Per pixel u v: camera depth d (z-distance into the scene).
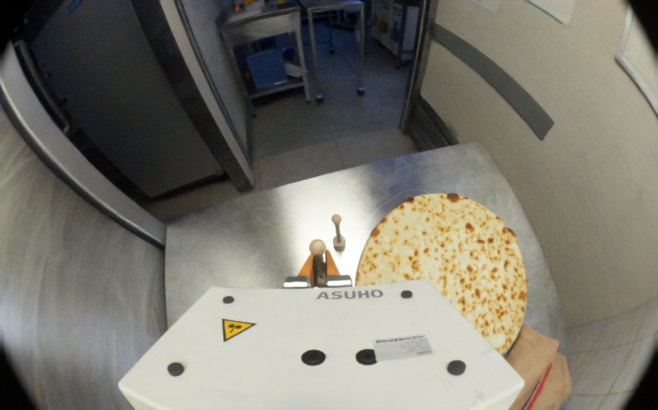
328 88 2.043
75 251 0.155
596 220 0.352
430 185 0.400
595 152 0.322
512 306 0.268
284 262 0.349
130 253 0.277
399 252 0.337
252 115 1.875
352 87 2.031
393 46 2.176
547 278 0.281
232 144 1.217
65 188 0.150
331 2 1.199
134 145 0.966
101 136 0.795
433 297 0.095
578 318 0.392
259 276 0.339
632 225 0.184
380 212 0.380
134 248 0.290
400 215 0.364
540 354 0.186
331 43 2.309
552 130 0.492
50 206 0.119
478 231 0.339
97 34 0.375
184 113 0.957
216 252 0.362
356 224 0.373
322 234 0.368
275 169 1.586
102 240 0.216
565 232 0.507
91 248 0.189
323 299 0.103
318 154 1.625
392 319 0.082
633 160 0.162
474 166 0.416
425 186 0.399
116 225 0.256
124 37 0.481
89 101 0.597
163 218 1.454
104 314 0.174
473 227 0.341
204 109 0.899
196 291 0.328
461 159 0.426
